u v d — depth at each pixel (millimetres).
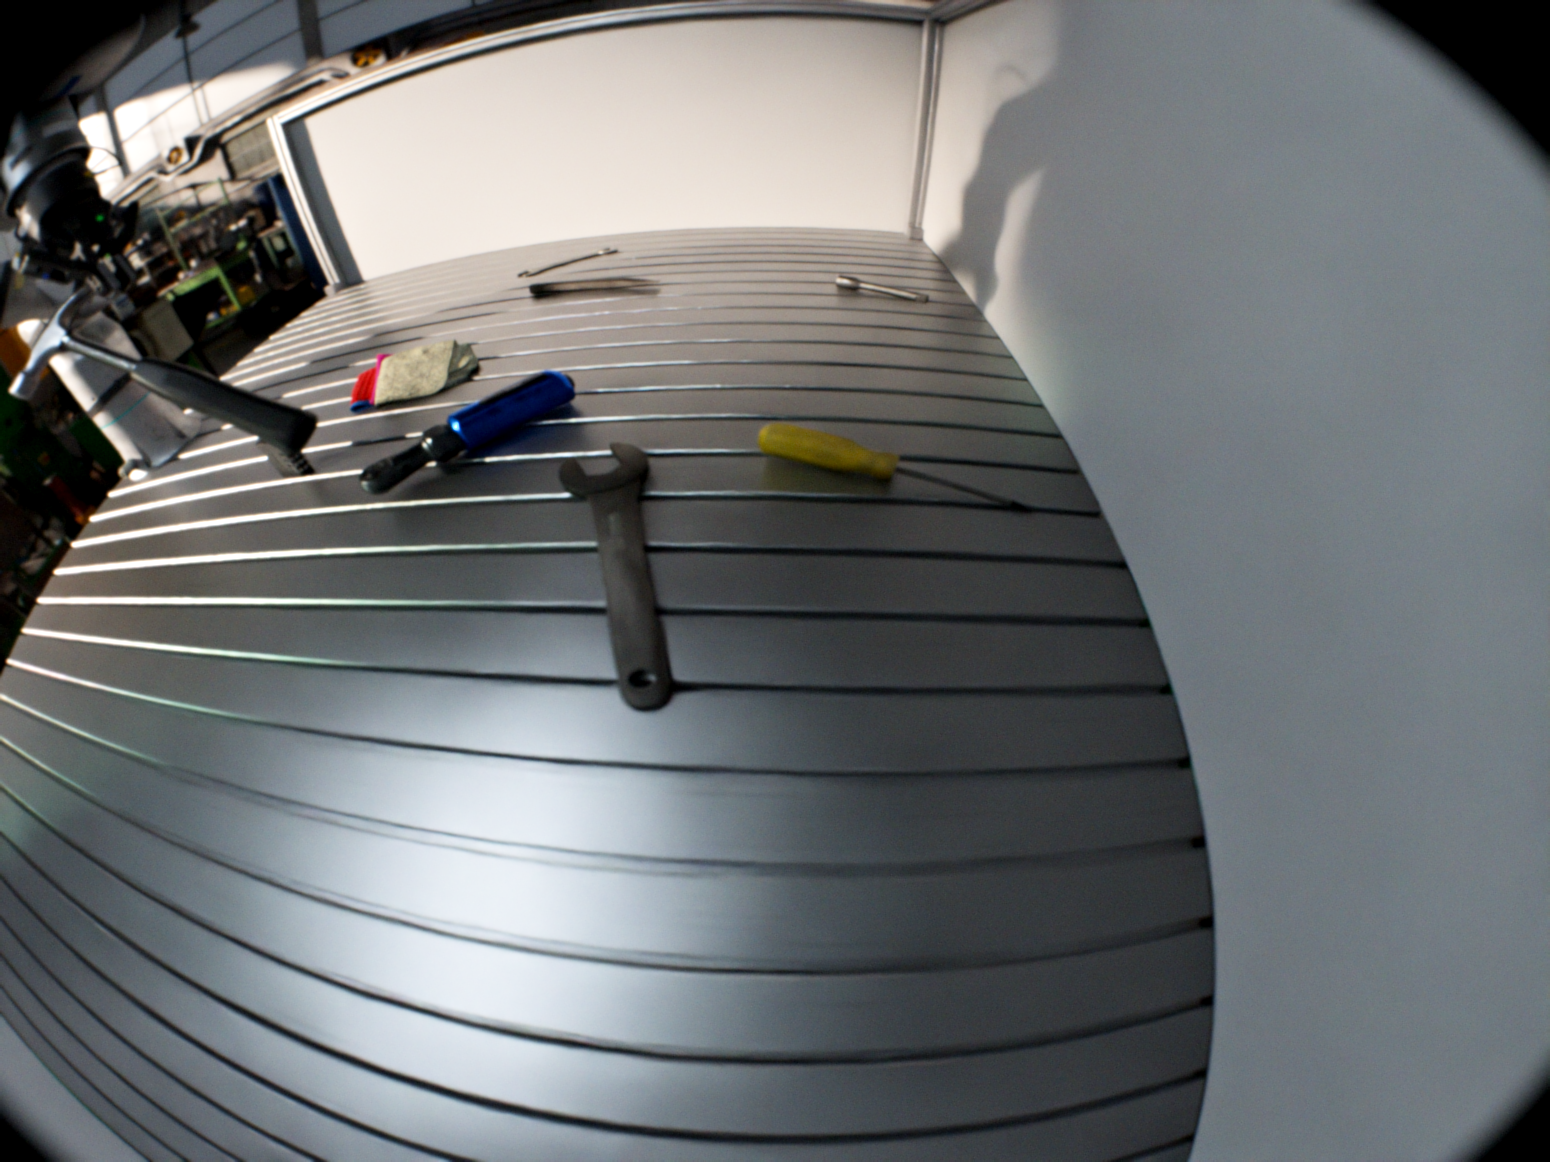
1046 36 229
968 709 319
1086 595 366
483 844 283
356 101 484
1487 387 77
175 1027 165
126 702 313
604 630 354
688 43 502
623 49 504
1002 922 245
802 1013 222
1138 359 331
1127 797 281
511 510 420
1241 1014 171
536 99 592
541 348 589
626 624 346
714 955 241
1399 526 142
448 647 347
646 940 245
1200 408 274
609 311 646
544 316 652
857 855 272
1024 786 290
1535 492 68
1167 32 108
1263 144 123
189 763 287
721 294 673
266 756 296
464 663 340
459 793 290
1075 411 443
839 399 500
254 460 505
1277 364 198
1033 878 258
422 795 288
